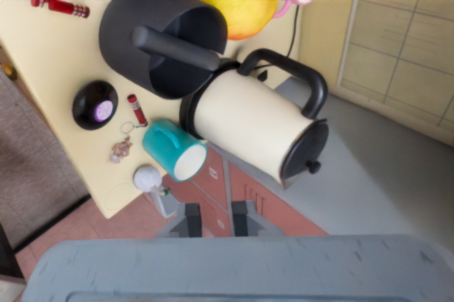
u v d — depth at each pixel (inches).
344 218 24.60
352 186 26.12
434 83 24.86
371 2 25.30
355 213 24.65
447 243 21.93
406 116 28.47
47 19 17.15
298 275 5.98
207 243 7.10
